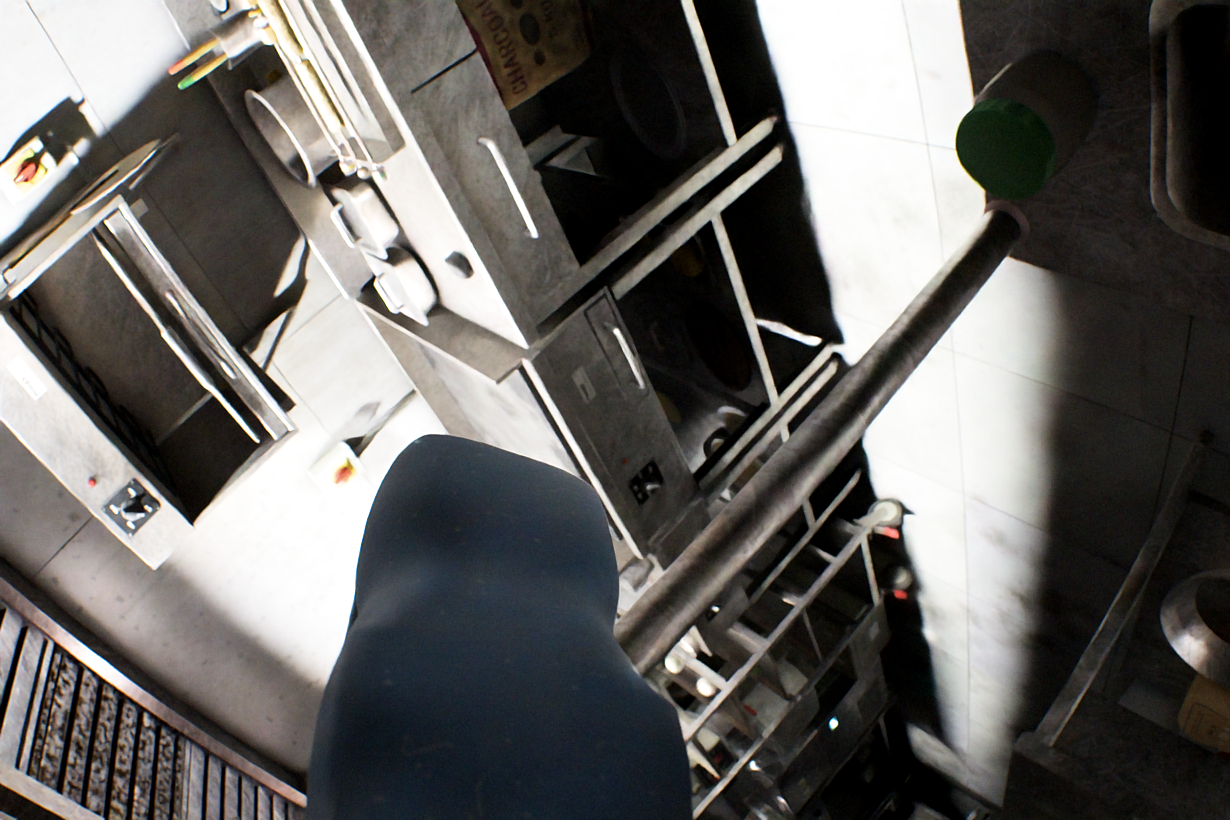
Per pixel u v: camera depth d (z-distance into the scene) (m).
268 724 2.283
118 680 1.775
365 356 2.136
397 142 1.273
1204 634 1.607
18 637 1.551
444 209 1.376
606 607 0.067
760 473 0.464
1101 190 0.484
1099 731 1.230
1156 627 1.765
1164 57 0.380
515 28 1.595
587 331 1.696
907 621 3.343
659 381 2.655
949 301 0.515
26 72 1.298
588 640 0.056
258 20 1.191
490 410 2.115
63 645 1.643
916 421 2.331
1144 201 0.462
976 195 1.605
